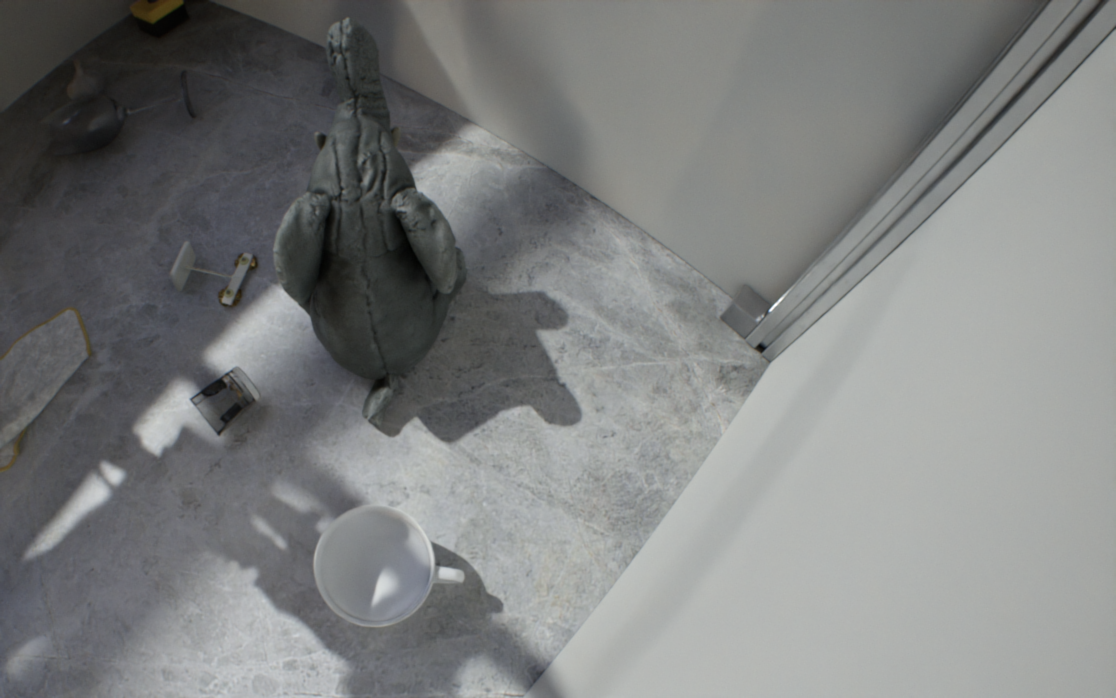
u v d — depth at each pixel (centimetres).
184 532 54.3
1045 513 9.3
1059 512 8.8
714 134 44.8
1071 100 15.7
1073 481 8.8
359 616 49.2
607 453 56.1
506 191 63.3
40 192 65.0
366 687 51.2
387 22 58.8
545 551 54.0
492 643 52.1
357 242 42.1
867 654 13.0
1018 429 11.8
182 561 53.7
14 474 55.7
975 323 17.6
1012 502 10.7
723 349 58.8
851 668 13.3
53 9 63.4
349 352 50.7
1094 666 6.1
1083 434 9.0
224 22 72.7
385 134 40.6
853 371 29.6
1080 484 8.5
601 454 56.0
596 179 60.5
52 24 65.4
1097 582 6.9
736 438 48.9
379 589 52.5
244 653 51.8
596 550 54.0
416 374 57.9
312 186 40.7
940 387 18.0
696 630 26.2
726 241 54.3
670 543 44.4
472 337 58.8
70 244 62.6
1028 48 17.5
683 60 40.4
